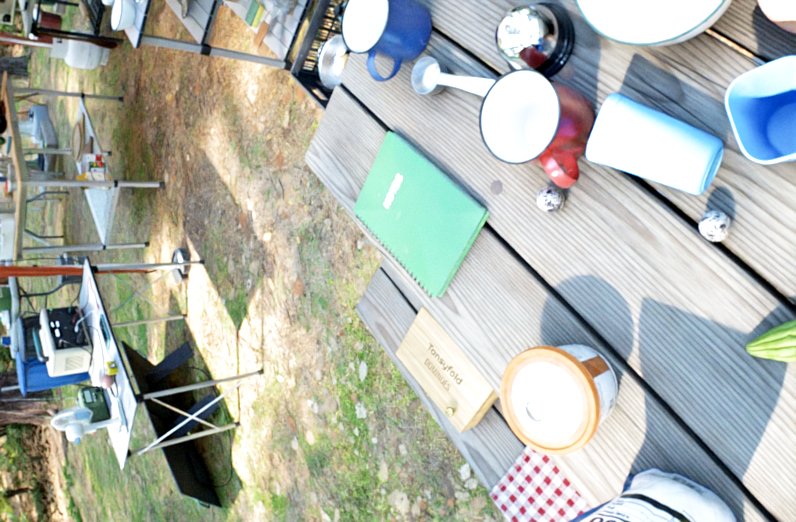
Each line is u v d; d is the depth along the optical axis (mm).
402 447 1810
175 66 3073
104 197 3193
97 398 2300
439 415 1092
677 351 461
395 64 662
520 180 573
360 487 1990
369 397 1926
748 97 354
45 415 6688
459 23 619
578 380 460
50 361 2307
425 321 1038
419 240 667
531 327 572
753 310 413
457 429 992
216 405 2838
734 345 425
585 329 529
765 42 392
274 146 2298
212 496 2867
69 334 2384
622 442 501
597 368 485
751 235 413
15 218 2737
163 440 2710
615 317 503
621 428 501
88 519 5839
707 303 441
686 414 456
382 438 1884
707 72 429
